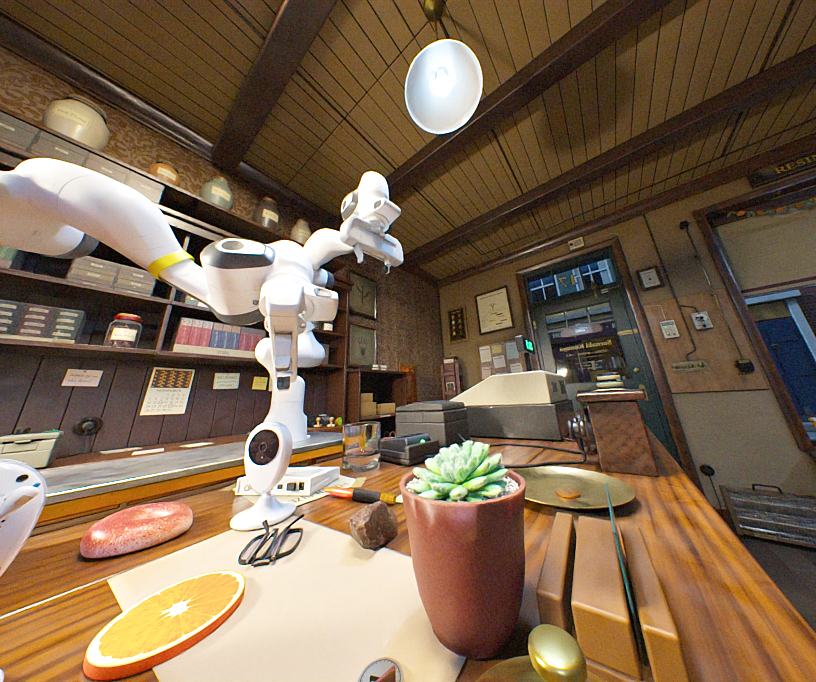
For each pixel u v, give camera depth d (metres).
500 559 0.135
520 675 0.077
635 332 2.487
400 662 0.132
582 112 1.728
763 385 1.912
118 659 0.136
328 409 2.055
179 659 0.140
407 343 3.170
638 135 1.899
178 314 1.425
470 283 3.759
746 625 0.142
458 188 2.300
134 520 0.271
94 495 0.462
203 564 0.226
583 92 1.611
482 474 0.162
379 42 1.335
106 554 0.243
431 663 0.130
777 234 2.131
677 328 2.267
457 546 0.135
